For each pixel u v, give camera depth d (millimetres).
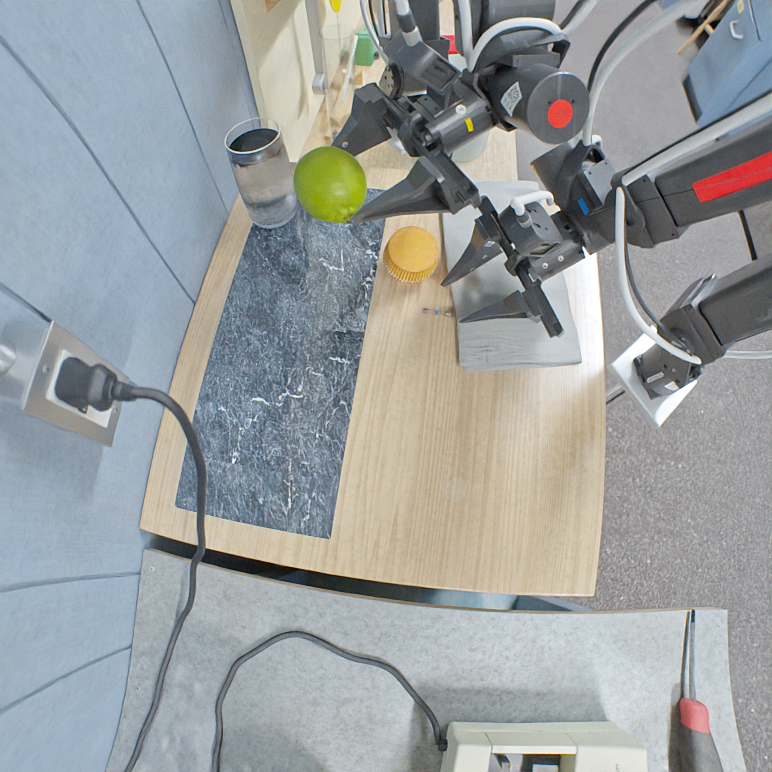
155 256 398
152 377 434
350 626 418
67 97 232
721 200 256
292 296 508
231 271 518
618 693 391
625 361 478
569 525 434
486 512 438
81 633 315
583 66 2090
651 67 2143
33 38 208
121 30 263
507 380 482
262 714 382
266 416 463
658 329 394
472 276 514
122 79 274
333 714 386
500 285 513
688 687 391
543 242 353
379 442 458
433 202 368
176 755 361
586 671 401
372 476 447
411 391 476
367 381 478
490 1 252
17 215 216
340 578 966
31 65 208
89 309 310
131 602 405
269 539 425
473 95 316
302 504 436
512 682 399
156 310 422
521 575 418
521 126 301
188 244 462
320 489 441
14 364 211
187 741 367
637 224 331
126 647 393
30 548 257
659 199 300
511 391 478
